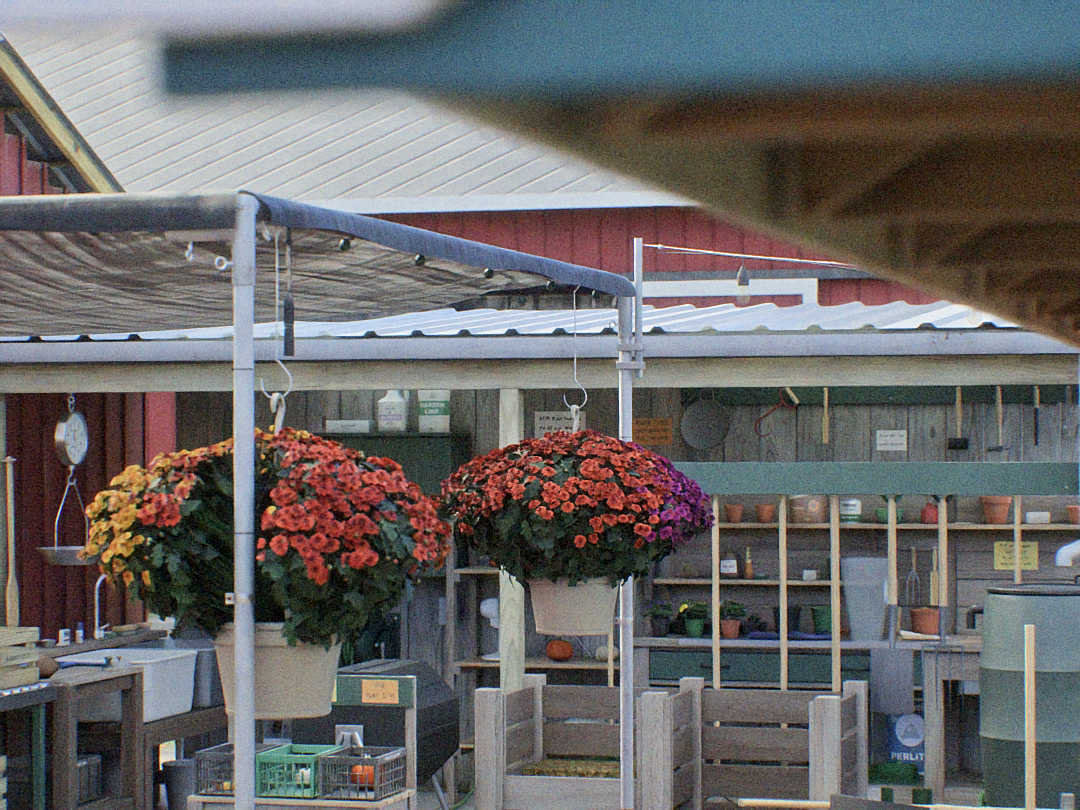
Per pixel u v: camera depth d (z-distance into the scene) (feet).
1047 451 45.709
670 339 38.930
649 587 47.260
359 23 2.343
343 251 21.340
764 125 3.961
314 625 19.077
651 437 47.530
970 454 46.051
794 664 44.433
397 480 19.617
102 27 2.351
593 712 39.427
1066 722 36.030
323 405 49.160
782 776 38.680
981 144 5.492
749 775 38.807
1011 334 37.641
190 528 19.528
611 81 2.284
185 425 49.873
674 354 38.967
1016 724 36.230
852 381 38.858
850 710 37.846
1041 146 5.460
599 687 39.406
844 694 38.373
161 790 48.865
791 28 2.242
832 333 38.681
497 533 27.307
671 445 47.436
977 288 8.956
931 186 5.518
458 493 27.604
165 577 19.452
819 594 46.348
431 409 48.070
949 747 45.809
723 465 39.647
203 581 19.454
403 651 48.720
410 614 48.690
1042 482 38.420
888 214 5.541
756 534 46.648
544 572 27.216
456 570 46.824
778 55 2.245
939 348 37.928
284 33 2.361
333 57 2.349
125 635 46.080
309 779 35.842
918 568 45.902
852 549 46.205
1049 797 36.096
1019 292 8.686
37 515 46.113
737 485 39.589
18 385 42.341
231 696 19.610
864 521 46.154
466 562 48.282
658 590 47.479
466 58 2.317
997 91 3.871
